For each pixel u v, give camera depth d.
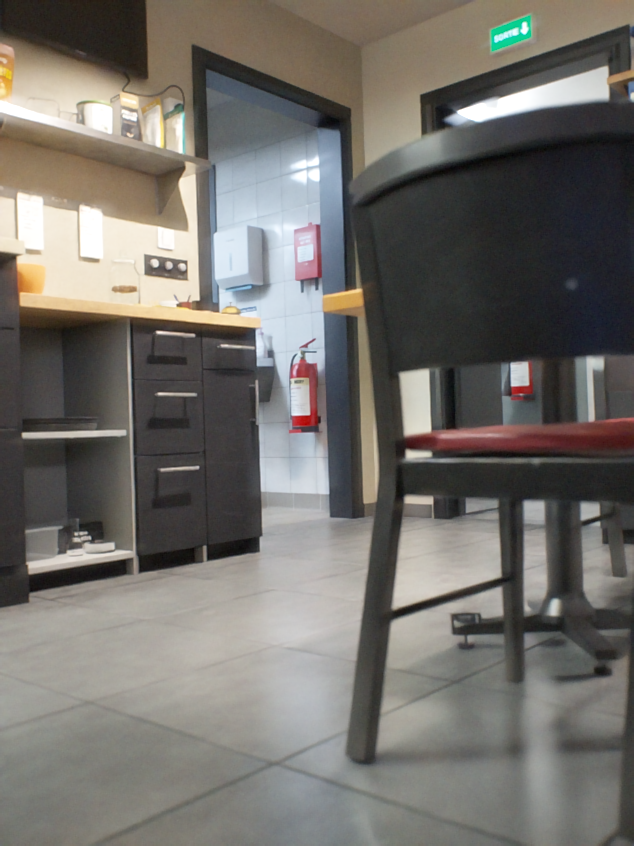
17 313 2.451
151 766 1.218
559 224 1.039
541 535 3.515
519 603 1.549
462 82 4.111
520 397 5.797
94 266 3.255
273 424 5.008
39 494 3.039
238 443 3.206
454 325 1.142
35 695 1.568
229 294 5.240
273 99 4.077
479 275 1.103
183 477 3.004
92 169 3.260
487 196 1.077
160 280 3.489
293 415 4.671
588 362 5.646
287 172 4.904
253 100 4.082
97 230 3.250
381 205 1.217
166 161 3.313
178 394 2.942
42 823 1.050
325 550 3.285
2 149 2.986
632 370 2.459
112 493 2.933
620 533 2.515
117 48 3.295
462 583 2.525
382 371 1.280
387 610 1.246
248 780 1.158
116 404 2.910
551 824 1.006
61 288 3.145
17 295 2.452
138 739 1.327
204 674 1.668
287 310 4.920
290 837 0.994
